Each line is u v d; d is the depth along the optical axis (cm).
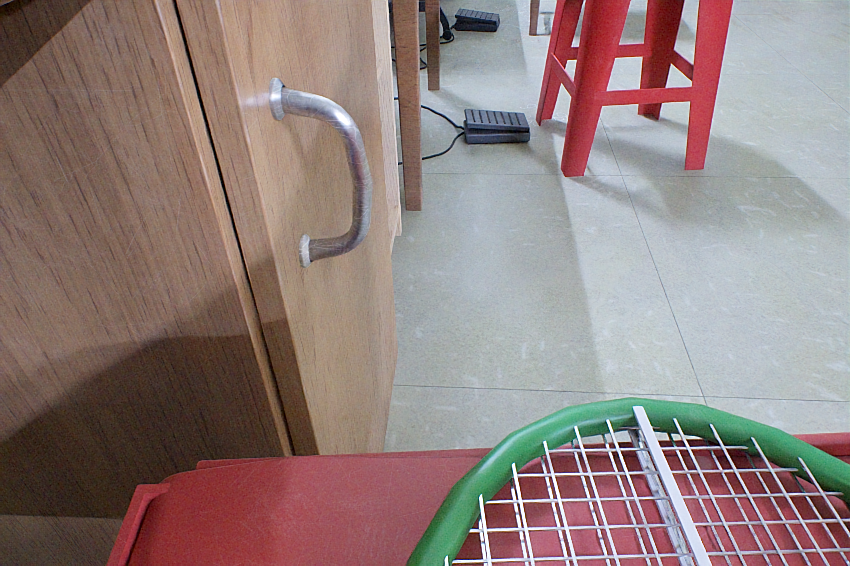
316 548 20.6
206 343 34.8
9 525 50.0
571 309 95.3
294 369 37.2
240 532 21.2
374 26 89.6
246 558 20.4
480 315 94.7
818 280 99.4
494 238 111.3
